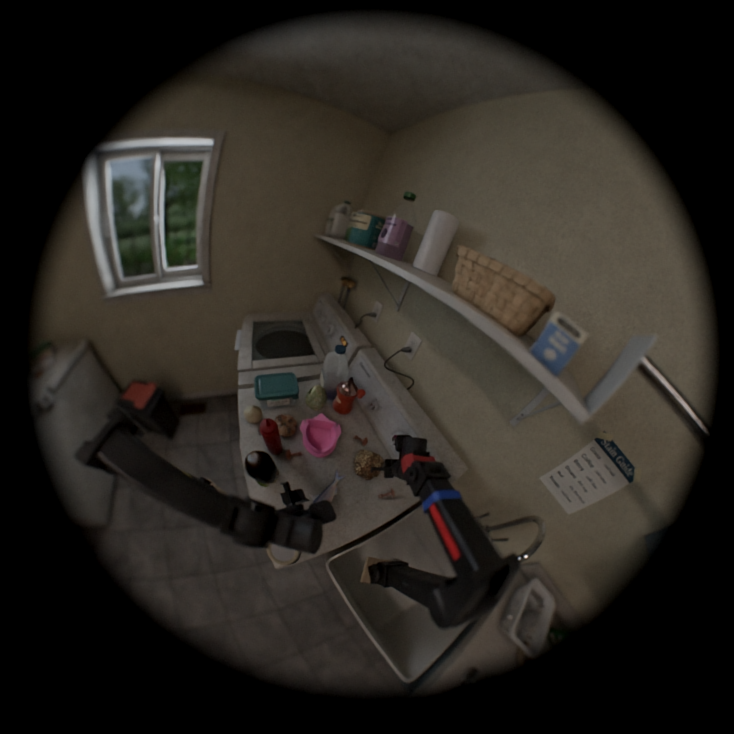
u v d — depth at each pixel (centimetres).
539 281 33.3
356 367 85.1
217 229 64.8
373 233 65.3
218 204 55.6
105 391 41.2
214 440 103.5
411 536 59.8
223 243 72.4
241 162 46.0
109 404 43.2
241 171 49.8
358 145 65.7
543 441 33.6
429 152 49.0
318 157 63.9
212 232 64.0
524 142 19.2
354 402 80.3
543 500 29.0
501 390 46.7
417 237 67.9
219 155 35.9
